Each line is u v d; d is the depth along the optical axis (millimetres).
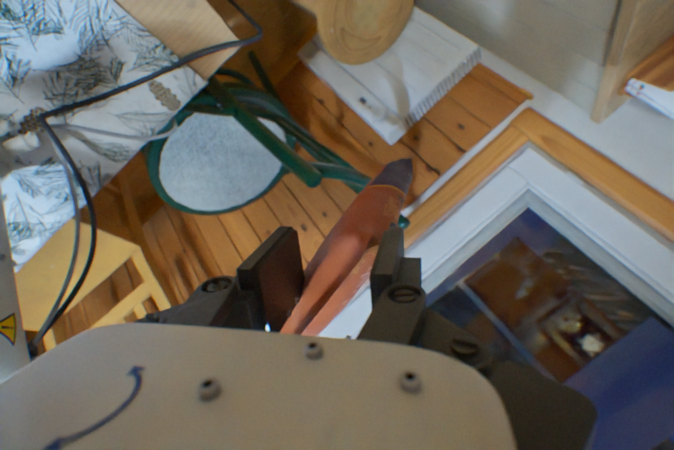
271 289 131
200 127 873
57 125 441
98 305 1471
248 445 52
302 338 78
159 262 1387
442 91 999
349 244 139
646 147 825
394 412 57
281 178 1175
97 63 429
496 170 954
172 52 464
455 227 936
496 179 925
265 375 67
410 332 88
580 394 76
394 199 199
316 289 149
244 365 70
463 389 62
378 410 58
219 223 1308
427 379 64
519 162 912
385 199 189
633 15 582
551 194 861
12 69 392
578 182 845
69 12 384
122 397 64
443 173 1002
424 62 1016
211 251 1290
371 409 58
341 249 143
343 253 141
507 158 942
